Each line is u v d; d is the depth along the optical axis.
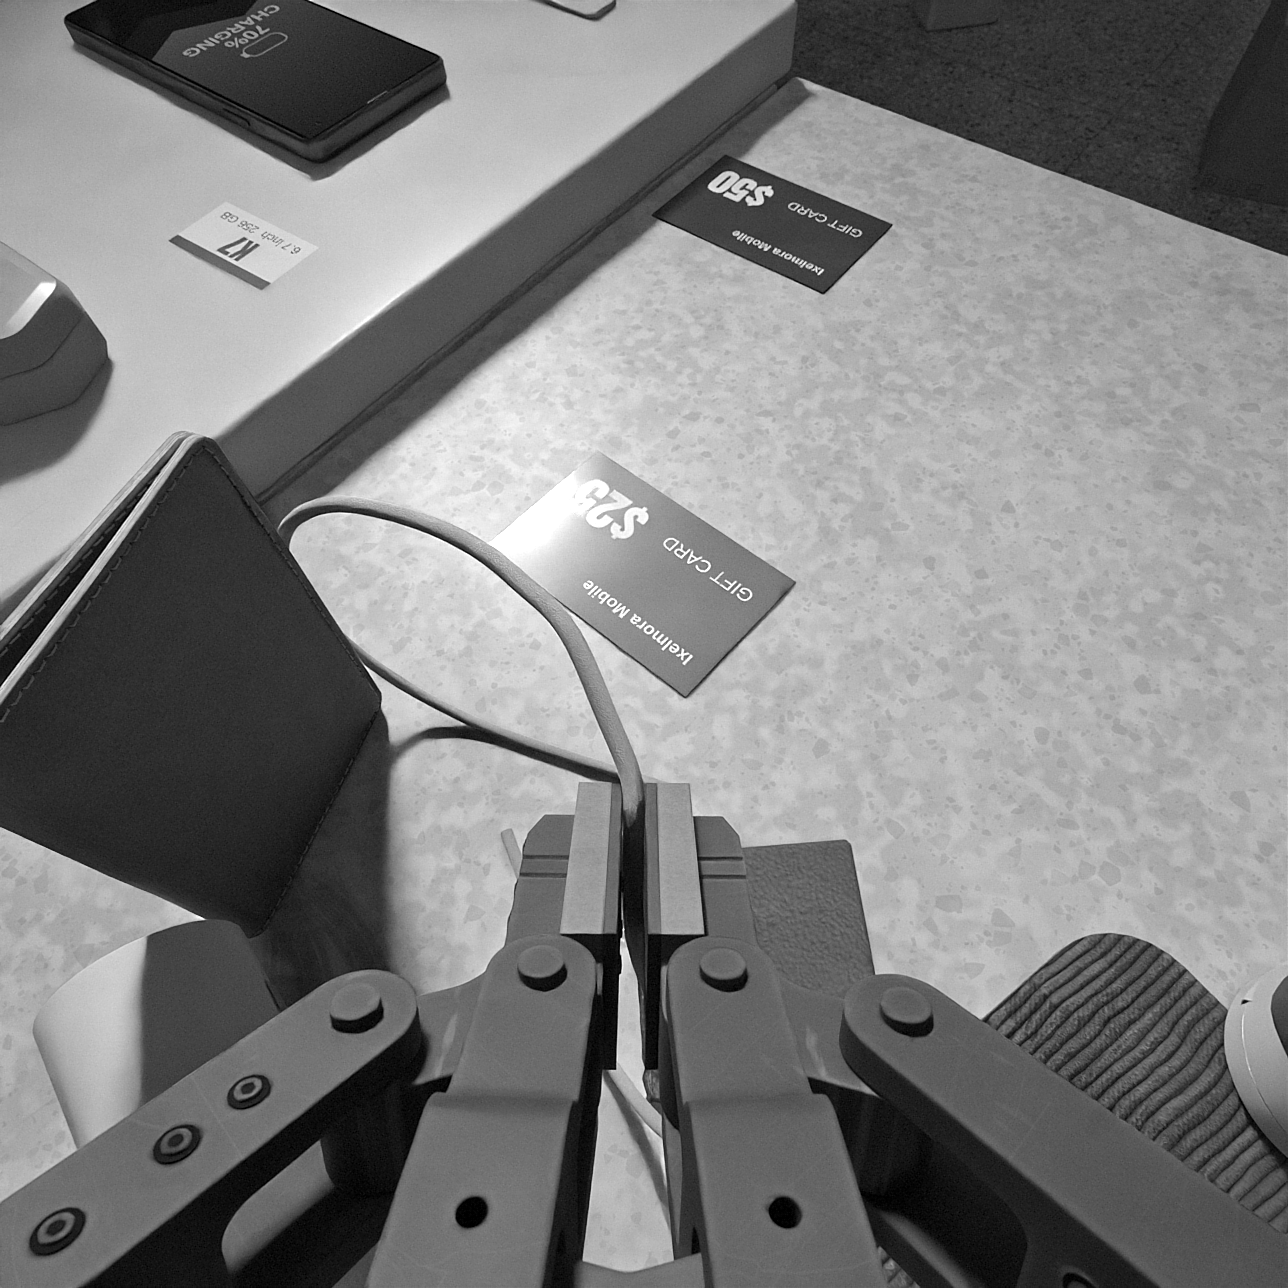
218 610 0.171
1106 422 0.301
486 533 0.283
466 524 0.285
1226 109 1.820
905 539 0.278
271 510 0.290
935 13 2.137
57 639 0.136
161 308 0.295
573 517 0.284
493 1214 0.062
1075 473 0.290
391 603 0.271
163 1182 0.069
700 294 0.337
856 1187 0.065
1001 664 0.255
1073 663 0.255
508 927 0.106
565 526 0.282
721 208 0.362
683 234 0.355
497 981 0.091
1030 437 0.298
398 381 0.315
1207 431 0.298
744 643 0.261
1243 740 0.242
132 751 0.158
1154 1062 0.201
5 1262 0.064
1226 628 0.260
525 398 0.312
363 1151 0.086
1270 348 0.316
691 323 0.329
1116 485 0.287
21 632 0.138
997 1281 0.082
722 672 0.256
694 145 0.381
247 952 0.196
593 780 0.241
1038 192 0.364
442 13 0.387
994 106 2.012
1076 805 0.234
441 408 0.311
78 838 0.152
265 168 0.333
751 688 0.253
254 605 0.182
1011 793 0.236
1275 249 1.745
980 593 0.268
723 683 0.254
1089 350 0.318
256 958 0.199
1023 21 2.190
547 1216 0.062
